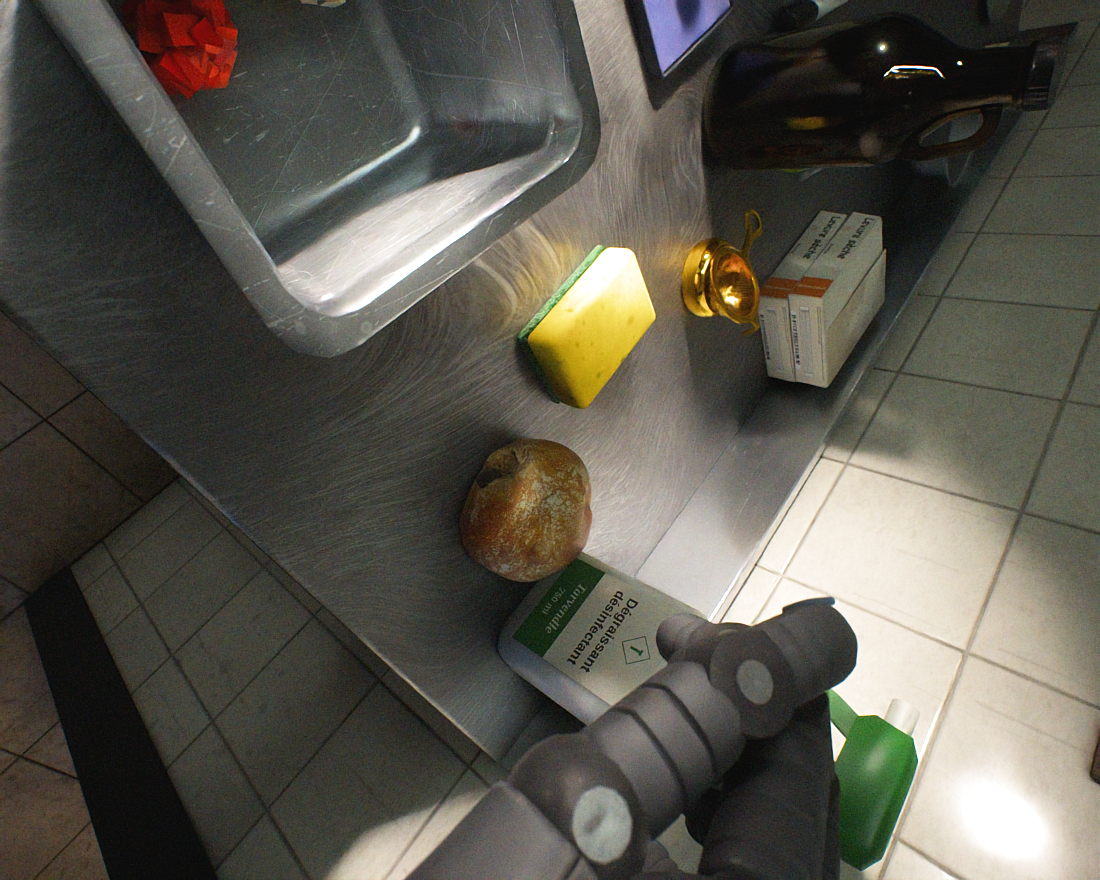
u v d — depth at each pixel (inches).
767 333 25.91
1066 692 17.06
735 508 23.93
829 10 22.38
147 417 10.16
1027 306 27.61
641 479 22.06
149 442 10.30
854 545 22.35
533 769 4.84
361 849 20.66
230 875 21.59
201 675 29.06
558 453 15.93
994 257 30.67
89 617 35.00
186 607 33.06
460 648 17.27
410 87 11.91
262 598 31.46
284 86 10.39
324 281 8.92
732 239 22.58
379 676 25.51
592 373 16.39
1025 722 16.88
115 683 30.31
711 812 8.12
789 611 6.41
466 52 10.73
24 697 40.21
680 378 22.30
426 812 20.80
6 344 35.23
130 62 5.83
